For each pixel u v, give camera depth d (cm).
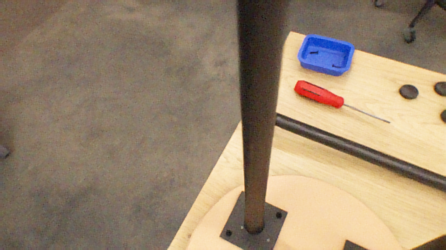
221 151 141.0
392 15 182.9
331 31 178.8
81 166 141.5
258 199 33.9
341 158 55.5
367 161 52.2
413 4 187.0
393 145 56.2
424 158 54.5
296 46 71.4
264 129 21.7
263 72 16.7
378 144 56.5
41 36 193.6
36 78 173.9
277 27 14.3
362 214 47.0
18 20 204.0
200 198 53.2
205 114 152.7
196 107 155.4
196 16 194.0
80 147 147.1
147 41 184.4
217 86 161.9
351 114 60.4
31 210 131.6
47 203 132.8
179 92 161.4
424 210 49.7
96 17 200.3
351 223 46.4
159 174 136.8
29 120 158.0
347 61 64.0
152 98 160.4
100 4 207.7
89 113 157.8
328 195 49.0
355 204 47.9
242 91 19.1
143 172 137.8
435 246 24.6
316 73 66.6
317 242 45.3
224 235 46.4
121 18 198.0
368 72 65.9
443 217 48.9
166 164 139.2
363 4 190.0
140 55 178.3
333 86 64.4
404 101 61.3
